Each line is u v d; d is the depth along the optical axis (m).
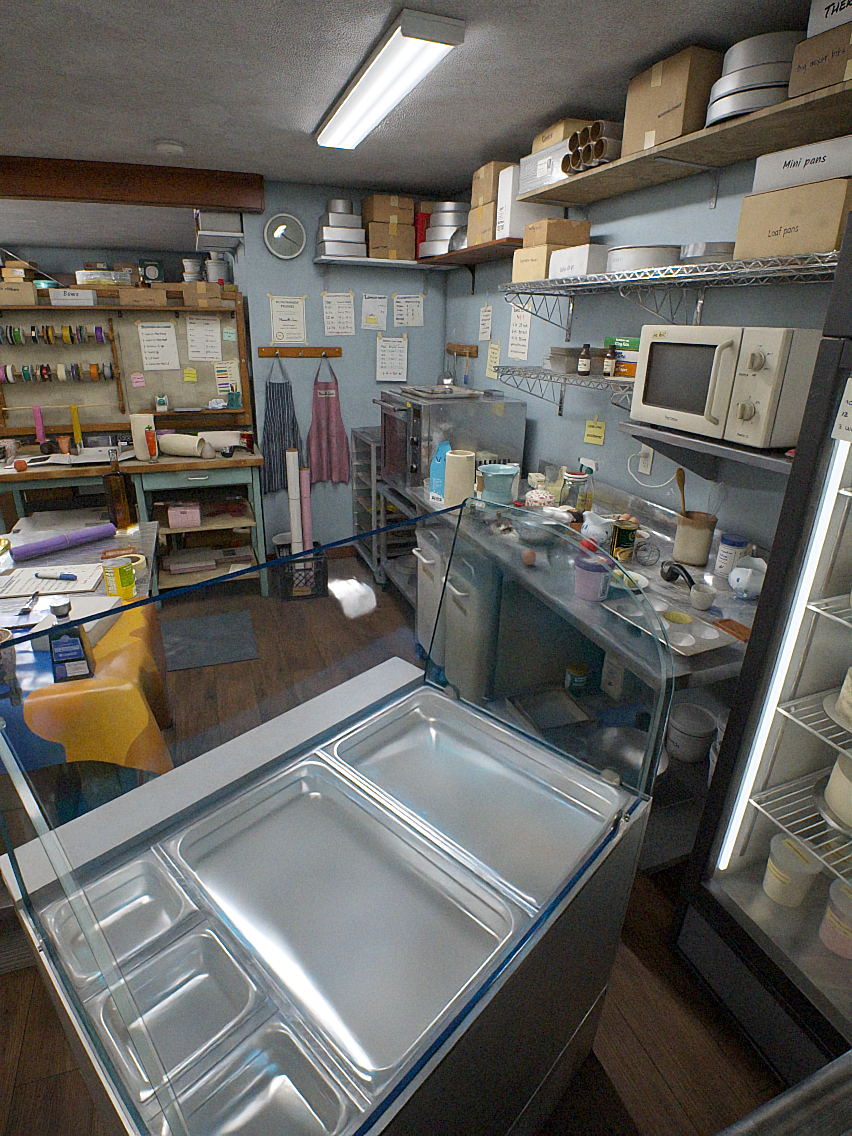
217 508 3.836
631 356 2.289
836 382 1.017
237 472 3.414
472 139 2.591
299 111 2.279
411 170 3.143
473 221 2.870
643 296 2.292
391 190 3.622
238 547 4.035
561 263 2.270
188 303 3.420
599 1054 1.385
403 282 3.894
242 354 3.750
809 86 1.292
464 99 2.127
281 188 3.452
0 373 3.218
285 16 1.548
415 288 3.936
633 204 2.277
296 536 3.680
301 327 3.769
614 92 2.009
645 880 1.858
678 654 1.419
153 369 3.607
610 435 2.581
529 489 2.876
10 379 3.249
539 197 2.437
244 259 3.580
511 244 2.680
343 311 3.824
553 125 2.240
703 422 1.579
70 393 3.494
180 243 6.095
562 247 2.369
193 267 4.624
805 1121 0.561
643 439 1.909
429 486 2.730
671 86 1.661
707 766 2.016
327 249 3.411
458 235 3.051
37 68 1.845
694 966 1.519
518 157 2.846
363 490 4.311
